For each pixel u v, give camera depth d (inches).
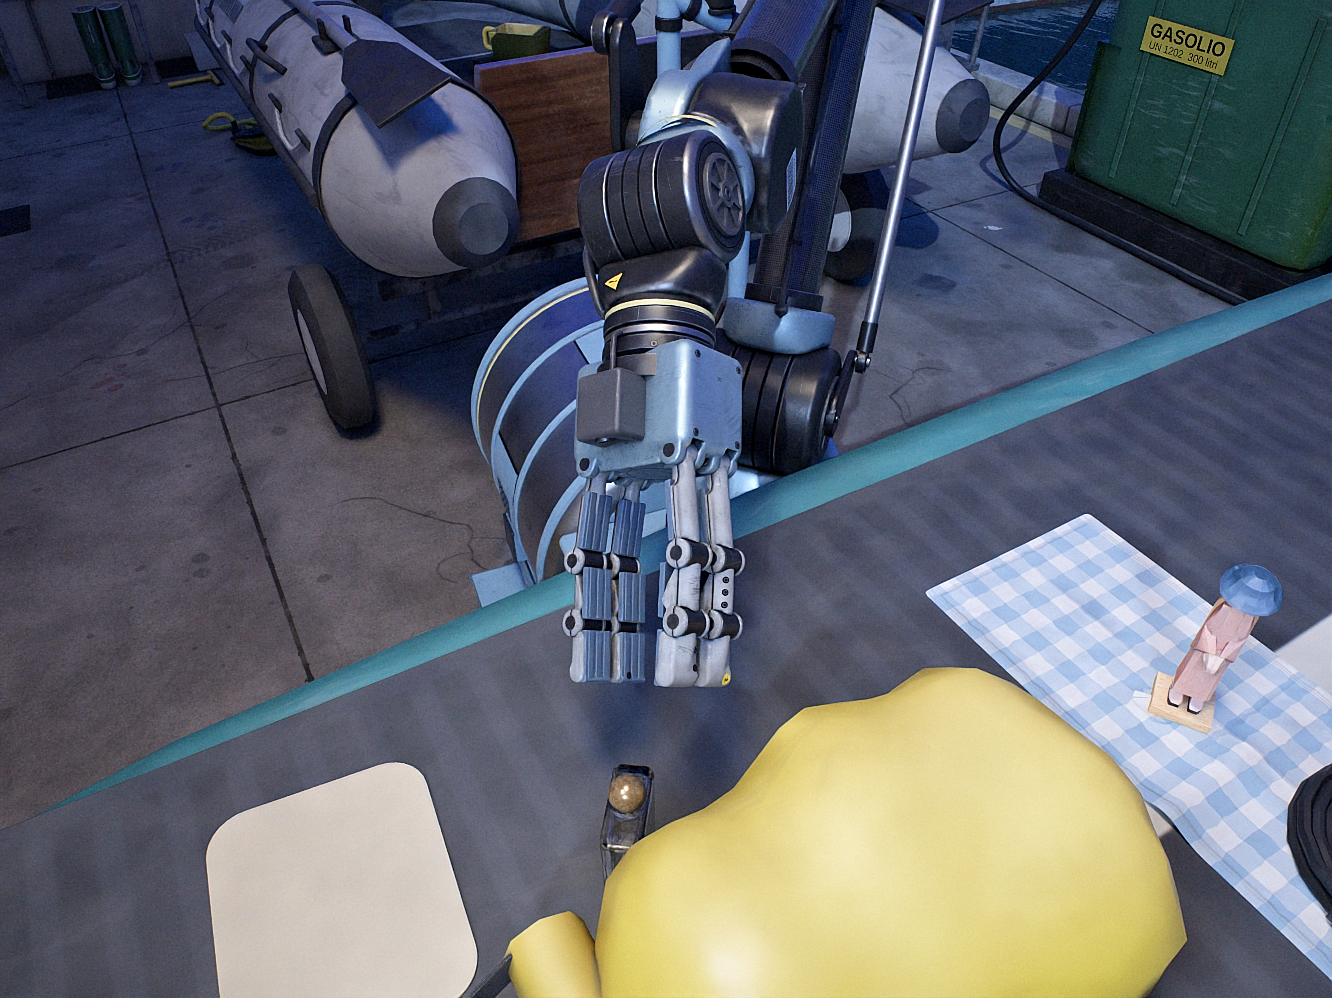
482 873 20.27
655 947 14.10
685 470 18.91
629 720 23.36
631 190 20.17
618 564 20.99
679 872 14.57
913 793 15.38
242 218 128.96
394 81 60.97
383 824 21.07
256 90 82.32
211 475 85.62
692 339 19.86
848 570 27.34
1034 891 14.72
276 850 20.56
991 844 15.18
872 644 25.20
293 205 132.05
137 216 130.25
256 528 80.07
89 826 21.02
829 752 16.05
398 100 59.05
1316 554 27.74
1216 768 21.85
